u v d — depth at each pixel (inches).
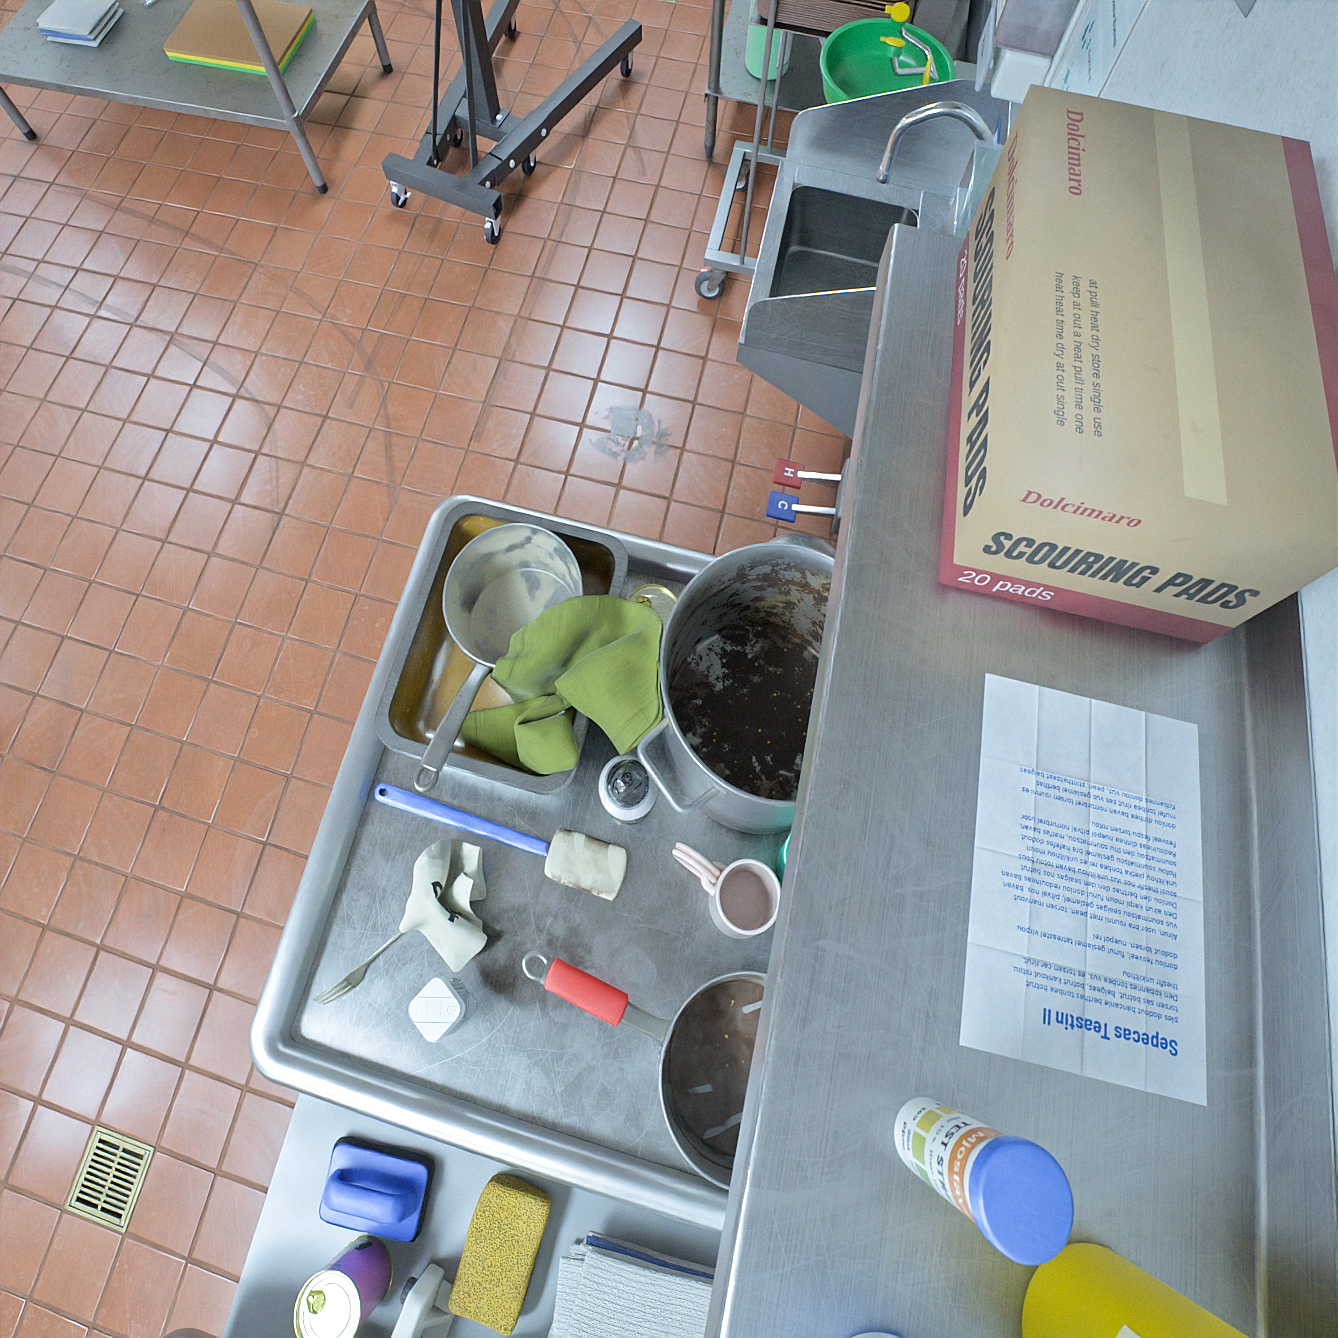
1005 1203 9.43
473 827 37.74
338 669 77.84
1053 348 13.46
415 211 99.43
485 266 96.18
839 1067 13.63
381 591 80.74
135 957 68.31
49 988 67.24
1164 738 15.69
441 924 34.57
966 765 15.50
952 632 16.49
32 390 89.71
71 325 93.14
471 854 36.46
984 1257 12.61
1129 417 12.97
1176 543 13.61
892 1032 13.82
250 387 89.73
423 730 37.81
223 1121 63.85
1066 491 13.11
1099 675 16.17
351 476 85.60
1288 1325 11.78
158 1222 61.22
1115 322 13.69
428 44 111.26
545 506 84.25
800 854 14.96
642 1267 32.44
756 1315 12.34
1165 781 15.39
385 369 90.61
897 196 53.83
